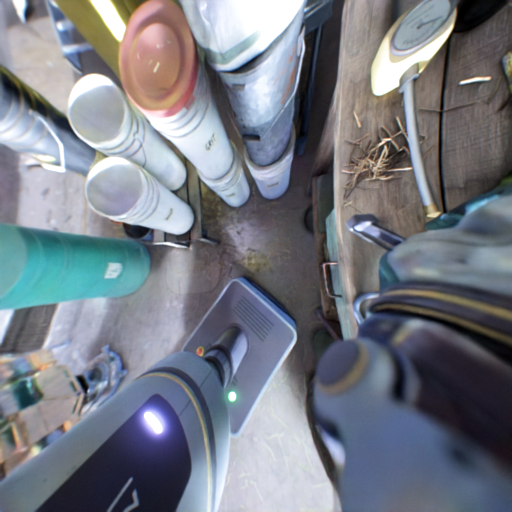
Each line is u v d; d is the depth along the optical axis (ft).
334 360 0.399
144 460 0.996
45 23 6.971
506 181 1.035
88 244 4.086
